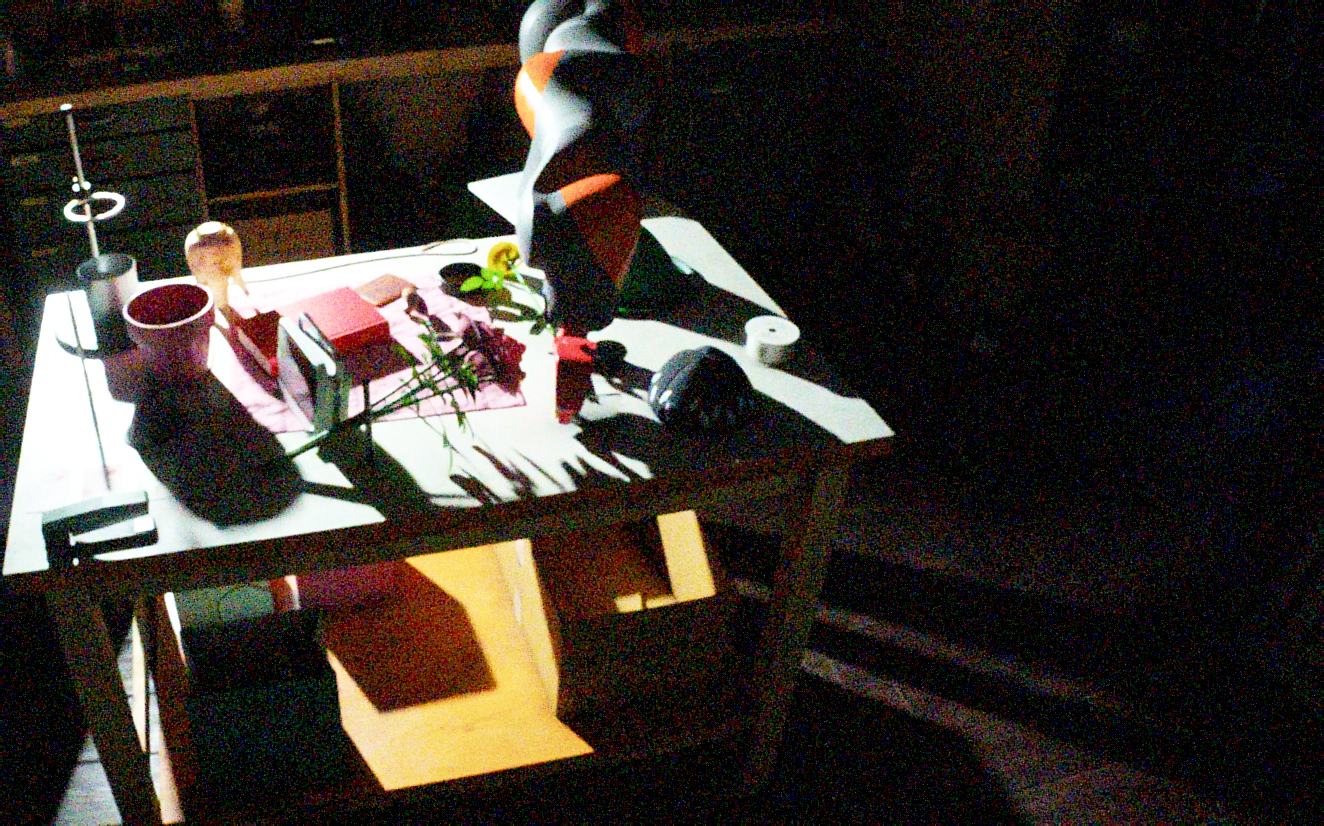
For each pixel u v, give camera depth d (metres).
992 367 3.009
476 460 1.512
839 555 2.518
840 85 3.760
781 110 3.357
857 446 1.487
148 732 1.989
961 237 3.229
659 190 3.477
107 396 1.706
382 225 3.523
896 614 2.342
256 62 3.042
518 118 3.487
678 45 3.192
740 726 1.898
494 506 1.434
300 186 3.287
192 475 1.525
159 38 3.348
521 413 1.598
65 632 1.486
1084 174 2.888
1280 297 3.283
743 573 2.499
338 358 1.515
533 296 1.820
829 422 1.525
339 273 1.995
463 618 2.114
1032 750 1.994
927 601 2.364
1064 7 2.619
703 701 1.893
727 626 1.838
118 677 1.596
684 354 1.563
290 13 3.399
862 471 2.774
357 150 3.889
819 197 4.038
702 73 3.251
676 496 1.562
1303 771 1.876
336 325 1.766
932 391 3.042
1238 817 1.813
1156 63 2.753
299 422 1.614
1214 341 3.149
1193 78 2.771
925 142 3.341
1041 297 3.104
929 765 1.997
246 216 3.400
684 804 1.990
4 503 2.225
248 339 1.766
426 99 3.826
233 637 1.798
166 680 2.025
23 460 1.577
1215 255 3.135
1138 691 2.080
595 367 1.684
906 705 2.129
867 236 3.776
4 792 2.108
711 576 1.909
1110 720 2.028
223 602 2.107
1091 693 2.092
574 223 1.405
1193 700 2.043
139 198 3.194
